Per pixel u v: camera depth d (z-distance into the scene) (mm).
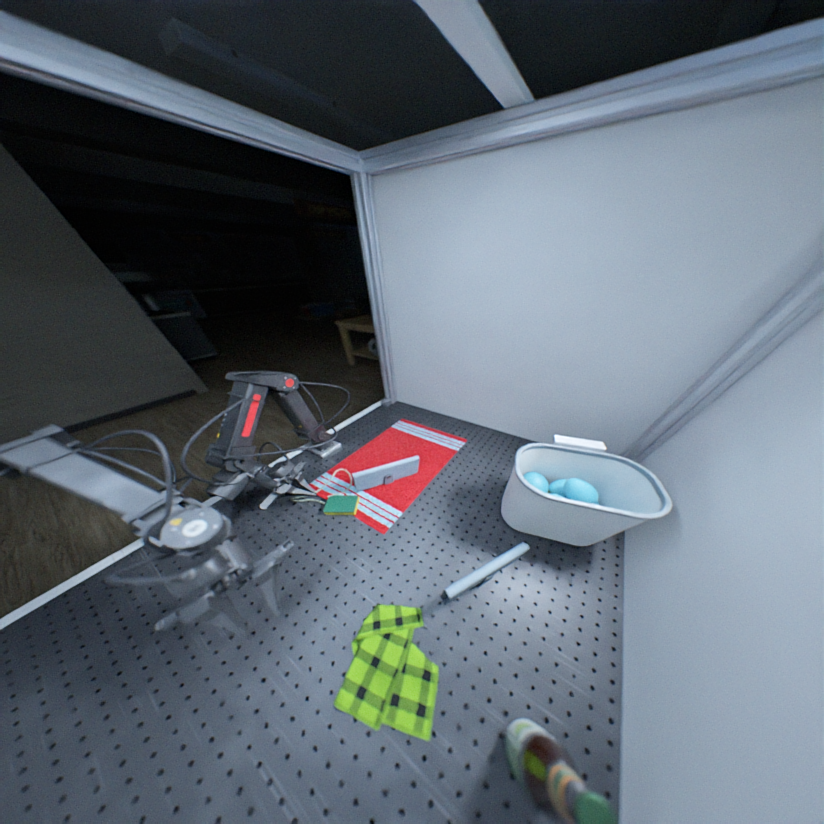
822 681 200
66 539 1387
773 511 299
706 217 400
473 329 736
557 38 1237
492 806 297
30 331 1889
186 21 1121
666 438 618
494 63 316
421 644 424
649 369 574
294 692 378
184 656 415
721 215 392
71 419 2243
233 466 524
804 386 342
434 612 462
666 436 615
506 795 303
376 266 735
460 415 1011
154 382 2581
